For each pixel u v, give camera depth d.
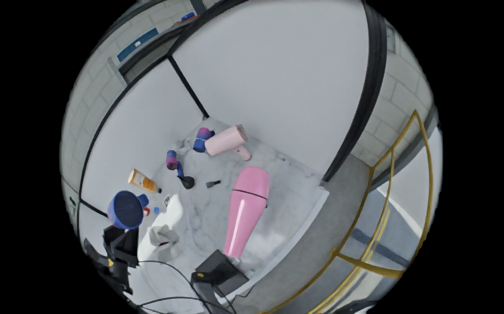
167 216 0.550
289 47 0.171
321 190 0.432
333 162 0.313
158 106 0.600
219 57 0.313
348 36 0.073
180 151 0.749
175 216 0.539
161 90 0.560
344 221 0.875
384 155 0.715
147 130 0.608
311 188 0.450
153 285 0.261
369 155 0.959
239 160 0.620
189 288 0.290
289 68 0.218
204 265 0.350
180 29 0.545
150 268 0.351
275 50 0.196
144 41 0.338
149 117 0.583
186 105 0.760
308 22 0.097
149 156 0.692
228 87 0.440
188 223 0.502
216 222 0.478
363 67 0.099
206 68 0.410
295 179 0.491
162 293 0.232
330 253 0.746
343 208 0.949
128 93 0.384
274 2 0.082
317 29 0.100
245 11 0.125
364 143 0.938
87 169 0.225
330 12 0.051
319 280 0.888
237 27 0.178
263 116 0.452
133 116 0.483
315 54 0.150
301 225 0.389
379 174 0.947
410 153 0.360
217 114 0.776
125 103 0.397
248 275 0.307
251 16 0.135
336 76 0.157
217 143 0.449
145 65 0.663
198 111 0.861
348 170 1.129
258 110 0.442
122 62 0.284
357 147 1.059
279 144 0.536
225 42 0.242
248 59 0.264
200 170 0.658
